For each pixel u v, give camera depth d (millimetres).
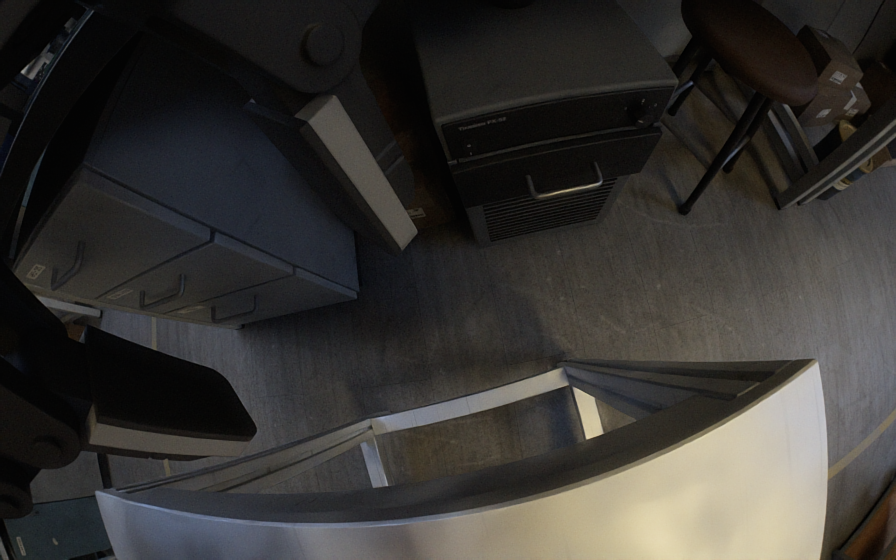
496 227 647
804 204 595
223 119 407
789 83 261
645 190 739
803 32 402
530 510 93
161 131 291
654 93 295
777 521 63
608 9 316
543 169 426
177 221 316
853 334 470
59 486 678
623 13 310
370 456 627
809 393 72
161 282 455
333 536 105
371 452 628
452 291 803
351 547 103
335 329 854
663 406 189
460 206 845
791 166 524
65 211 209
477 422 725
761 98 332
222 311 696
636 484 87
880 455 310
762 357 574
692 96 750
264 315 801
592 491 90
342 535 105
